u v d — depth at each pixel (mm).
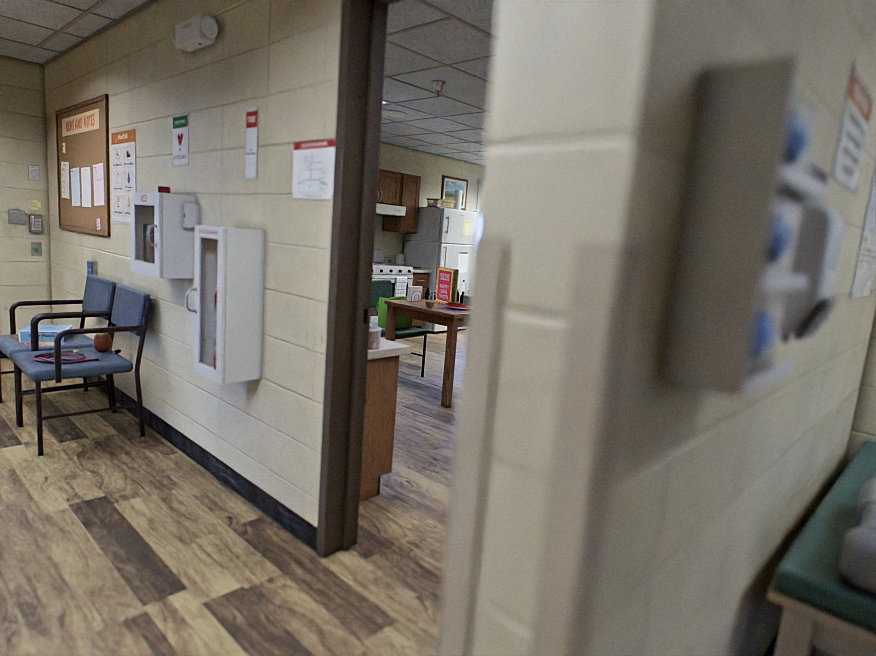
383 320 5058
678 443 852
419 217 7666
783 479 1512
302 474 2366
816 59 1052
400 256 7750
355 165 2073
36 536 2277
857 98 1366
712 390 707
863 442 2357
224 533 2404
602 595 736
